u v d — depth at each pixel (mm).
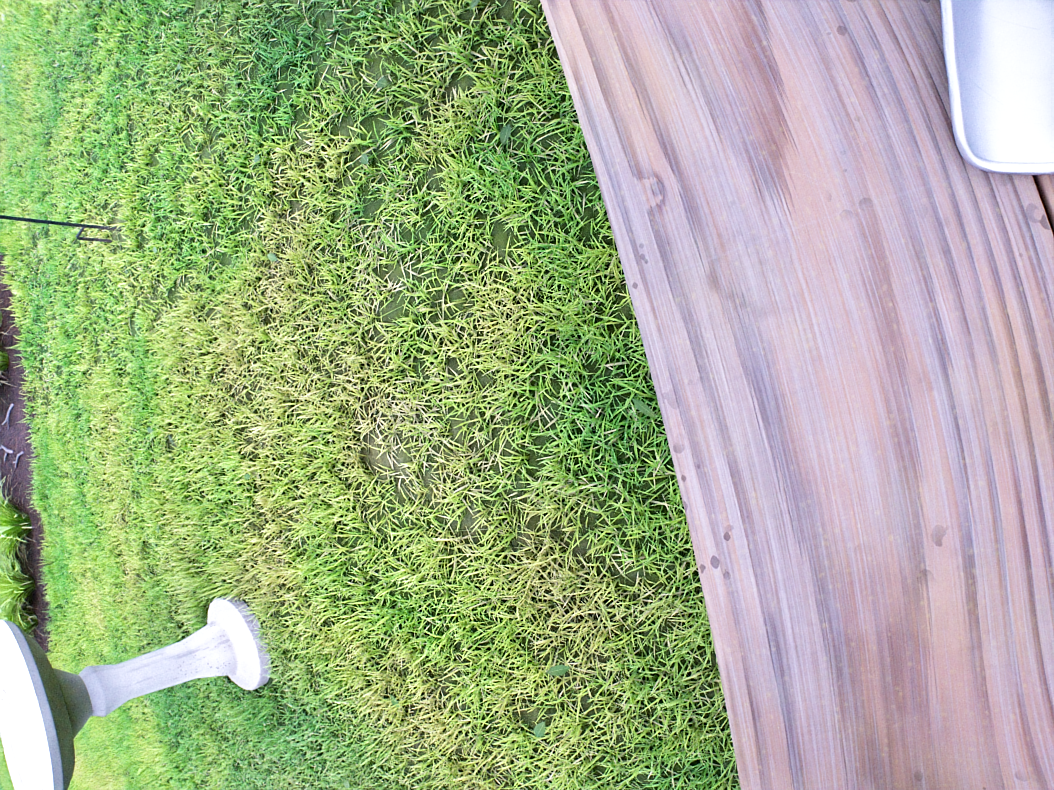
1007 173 146
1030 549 147
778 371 190
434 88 1201
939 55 154
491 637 1180
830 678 181
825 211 179
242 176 1558
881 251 171
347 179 1342
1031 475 148
